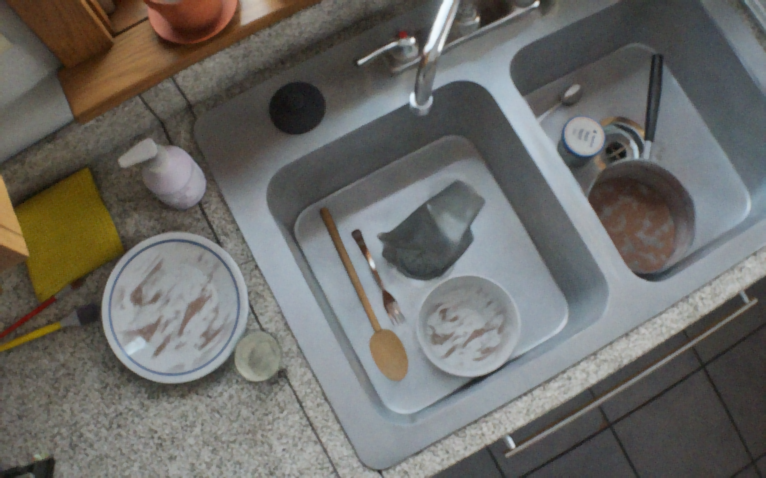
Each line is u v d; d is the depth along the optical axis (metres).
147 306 0.949
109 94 0.789
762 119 1.019
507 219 1.156
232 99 1.018
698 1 1.025
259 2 0.804
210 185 0.996
